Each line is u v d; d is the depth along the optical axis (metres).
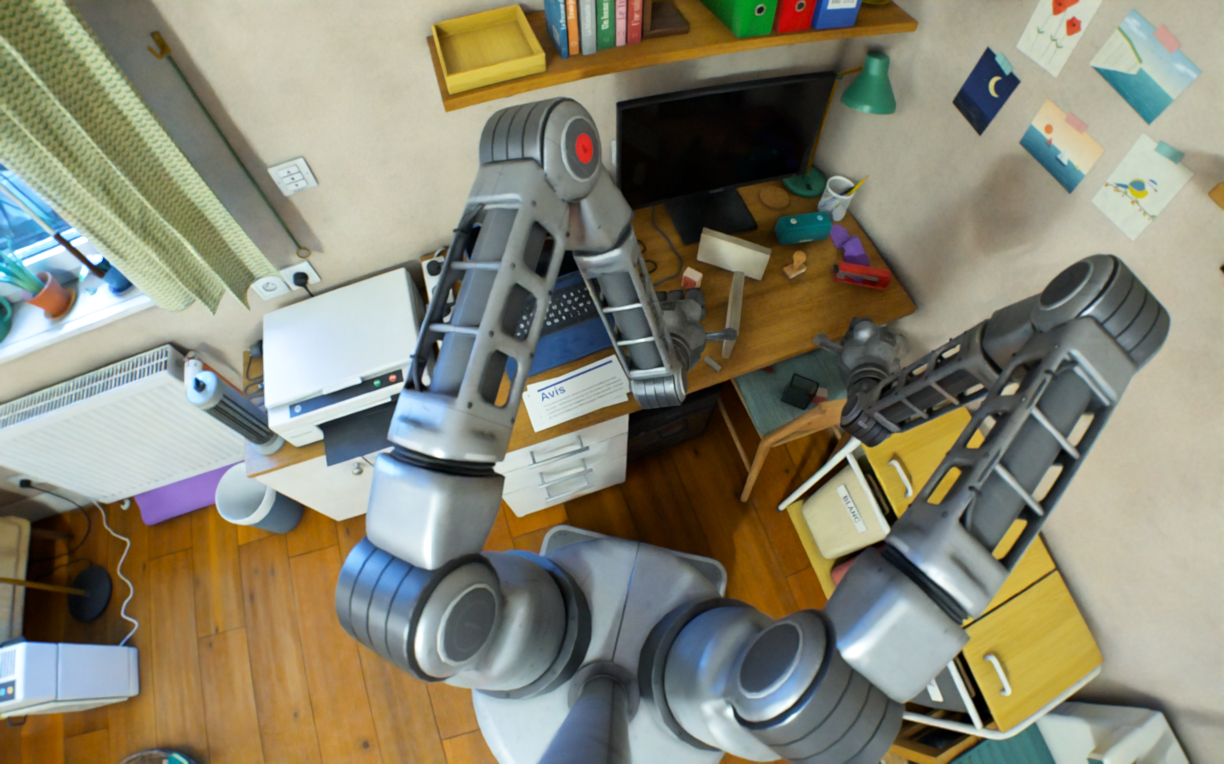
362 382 1.235
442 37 0.924
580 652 0.615
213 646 1.583
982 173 1.018
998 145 0.954
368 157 1.121
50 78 0.580
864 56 1.228
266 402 1.189
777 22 0.923
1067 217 0.857
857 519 1.350
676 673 0.554
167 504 1.744
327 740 1.466
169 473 1.649
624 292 0.734
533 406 1.212
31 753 1.362
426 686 1.560
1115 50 0.672
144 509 1.729
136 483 1.630
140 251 0.921
